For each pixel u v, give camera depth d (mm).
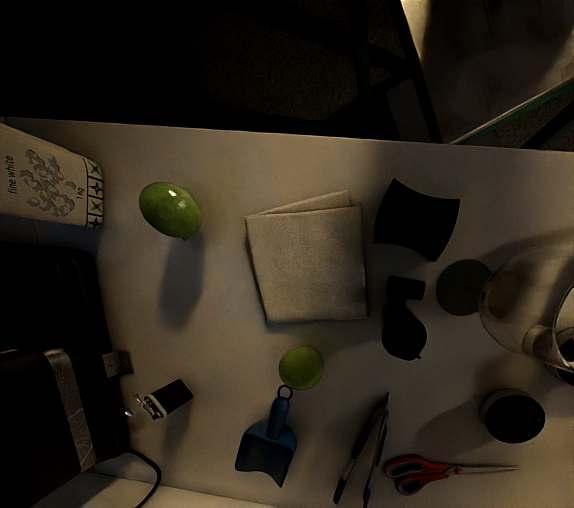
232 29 989
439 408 355
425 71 332
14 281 336
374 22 935
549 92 331
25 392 295
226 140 287
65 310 340
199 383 389
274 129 1071
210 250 327
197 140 291
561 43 310
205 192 306
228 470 435
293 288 318
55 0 1026
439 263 300
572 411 334
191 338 367
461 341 324
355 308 314
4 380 277
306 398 375
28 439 303
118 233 334
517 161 263
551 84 322
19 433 295
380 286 315
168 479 458
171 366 386
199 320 358
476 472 371
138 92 1089
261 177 295
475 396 344
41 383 309
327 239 296
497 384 335
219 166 296
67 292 329
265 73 1018
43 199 266
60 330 350
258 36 986
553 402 334
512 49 316
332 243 297
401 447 381
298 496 434
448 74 331
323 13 944
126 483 458
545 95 335
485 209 278
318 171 286
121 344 384
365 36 590
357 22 550
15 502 299
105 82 1092
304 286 316
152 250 335
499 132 988
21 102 1153
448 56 325
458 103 338
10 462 290
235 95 1051
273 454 409
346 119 1032
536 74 321
